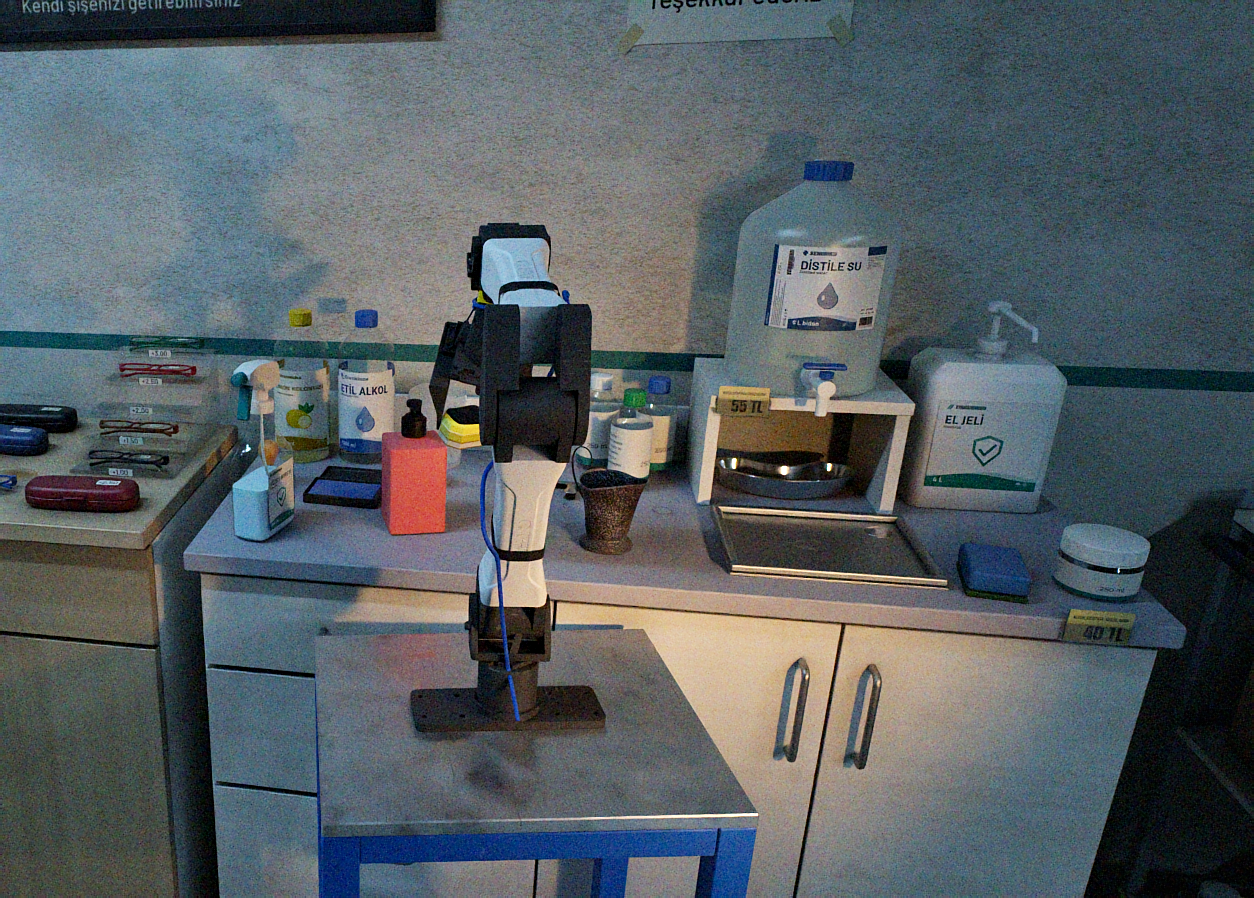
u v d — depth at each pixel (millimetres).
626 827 1025
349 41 1684
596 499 1423
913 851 1423
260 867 1668
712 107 1610
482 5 1626
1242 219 1518
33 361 1998
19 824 1763
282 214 1803
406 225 1766
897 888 1448
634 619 1390
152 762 1659
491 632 1144
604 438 1707
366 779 1082
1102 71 1491
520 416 963
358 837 1027
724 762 1096
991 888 1419
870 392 1526
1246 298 1551
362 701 1213
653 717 1173
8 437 1791
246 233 1828
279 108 1743
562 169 1685
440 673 1265
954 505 1561
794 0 1538
